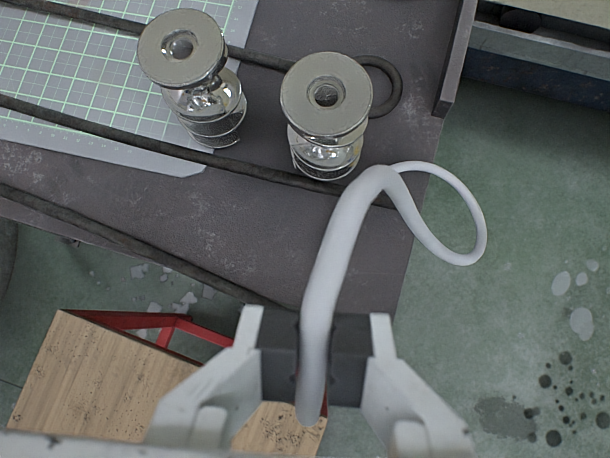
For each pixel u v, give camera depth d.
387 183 0.134
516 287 1.061
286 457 0.068
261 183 0.374
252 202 0.371
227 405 0.093
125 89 0.397
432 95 0.382
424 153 0.371
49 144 0.390
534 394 1.009
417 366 1.037
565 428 0.990
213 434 0.078
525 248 1.078
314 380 0.111
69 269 1.133
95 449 0.067
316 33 0.400
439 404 0.085
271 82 0.393
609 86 1.017
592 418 0.991
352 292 0.351
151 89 0.395
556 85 1.074
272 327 0.105
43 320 1.109
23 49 0.412
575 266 1.063
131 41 0.407
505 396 1.012
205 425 0.079
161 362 0.540
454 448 0.076
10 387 1.079
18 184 0.387
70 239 1.132
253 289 0.356
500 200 1.106
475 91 1.170
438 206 1.112
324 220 0.364
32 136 0.393
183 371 0.537
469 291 1.065
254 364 0.098
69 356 0.548
